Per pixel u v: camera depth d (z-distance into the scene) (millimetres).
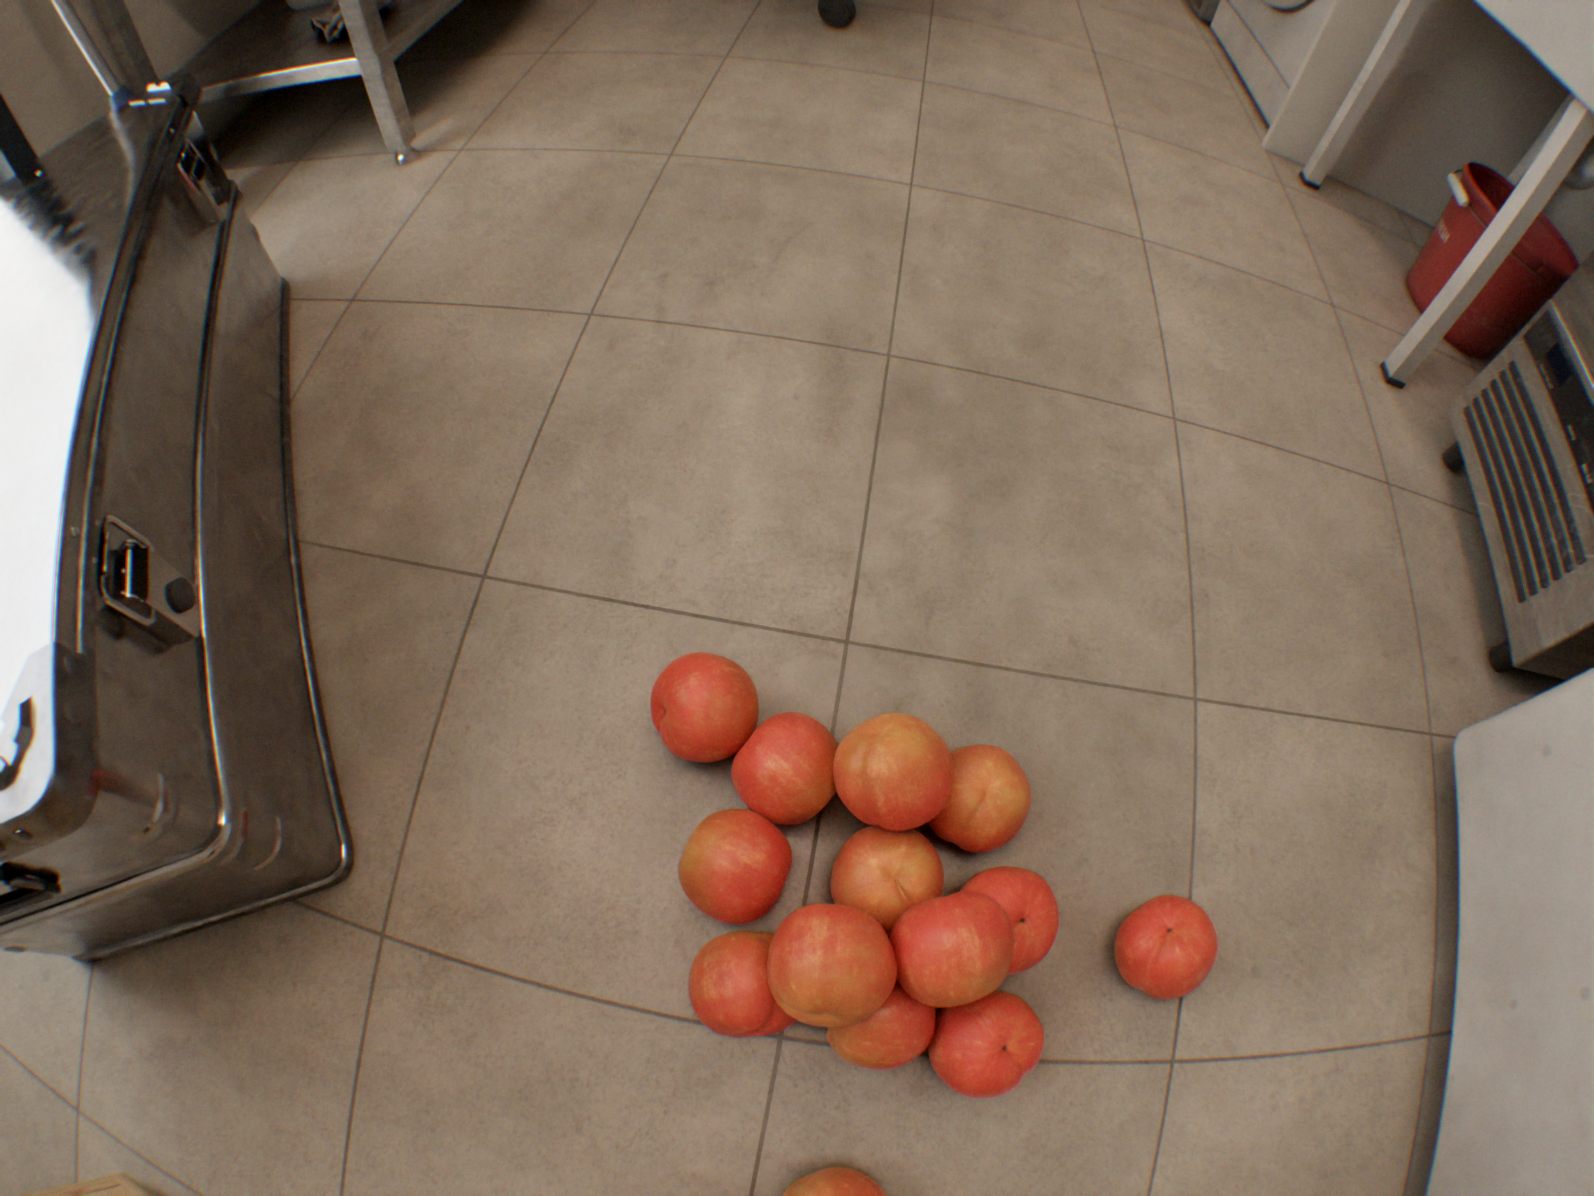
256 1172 419
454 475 710
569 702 625
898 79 1071
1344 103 909
